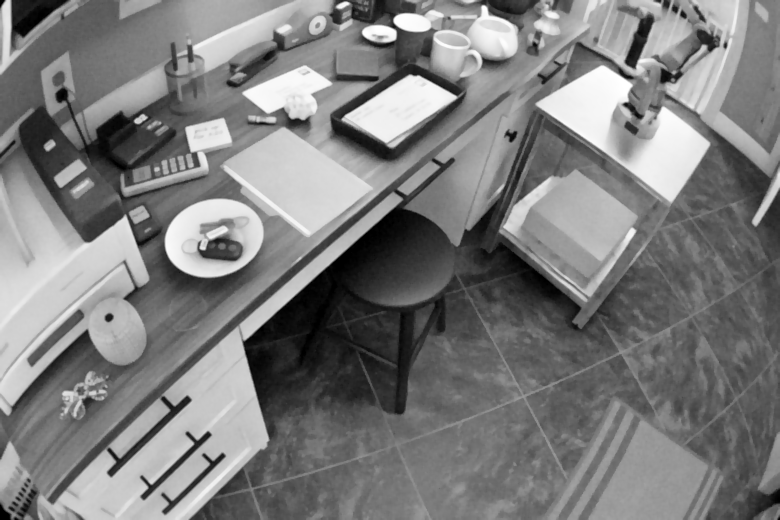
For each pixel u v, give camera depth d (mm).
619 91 1464
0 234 542
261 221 804
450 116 1033
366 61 1095
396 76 1065
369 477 1300
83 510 618
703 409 1515
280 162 885
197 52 984
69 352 616
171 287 709
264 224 801
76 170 579
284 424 1362
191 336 667
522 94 1384
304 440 1342
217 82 1023
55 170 577
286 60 1098
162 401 706
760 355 1682
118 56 826
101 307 591
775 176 2251
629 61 934
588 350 1625
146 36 856
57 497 489
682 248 1985
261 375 1442
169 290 706
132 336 591
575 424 1456
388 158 920
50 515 856
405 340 1223
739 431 1457
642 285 1827
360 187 870
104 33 757
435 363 1537
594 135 1282
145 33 849
